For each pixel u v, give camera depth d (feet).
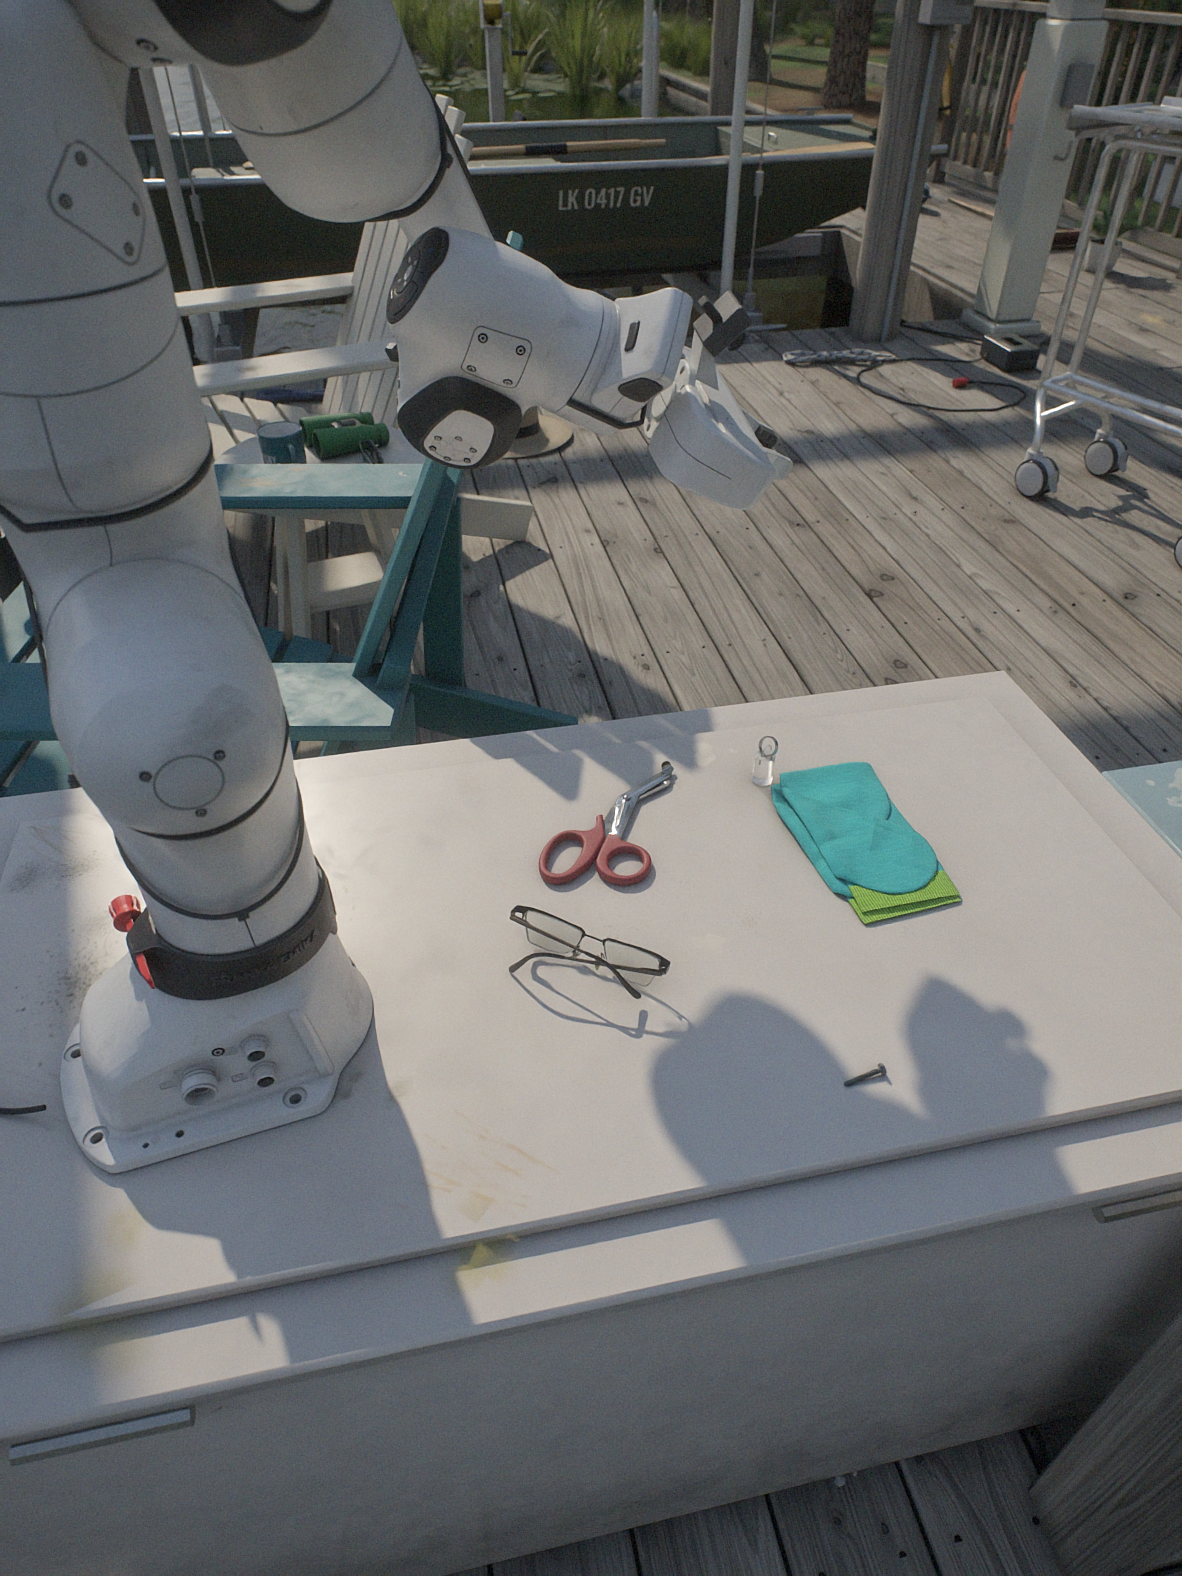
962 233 18.161
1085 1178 2.271
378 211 1.968
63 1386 1.951
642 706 6.965
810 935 2.768
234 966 2.127
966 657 7.425
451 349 2.271
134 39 1.357
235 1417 2.137
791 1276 2.267
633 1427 2.674
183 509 1.753
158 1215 2.165
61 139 1.258
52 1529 2.311
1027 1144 2.335
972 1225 2.202
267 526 9.138
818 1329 2.503
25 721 3.791
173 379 1.500
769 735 3.465
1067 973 2.663
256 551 8.763
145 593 1.651
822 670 7.298
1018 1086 2.401
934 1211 2.213
